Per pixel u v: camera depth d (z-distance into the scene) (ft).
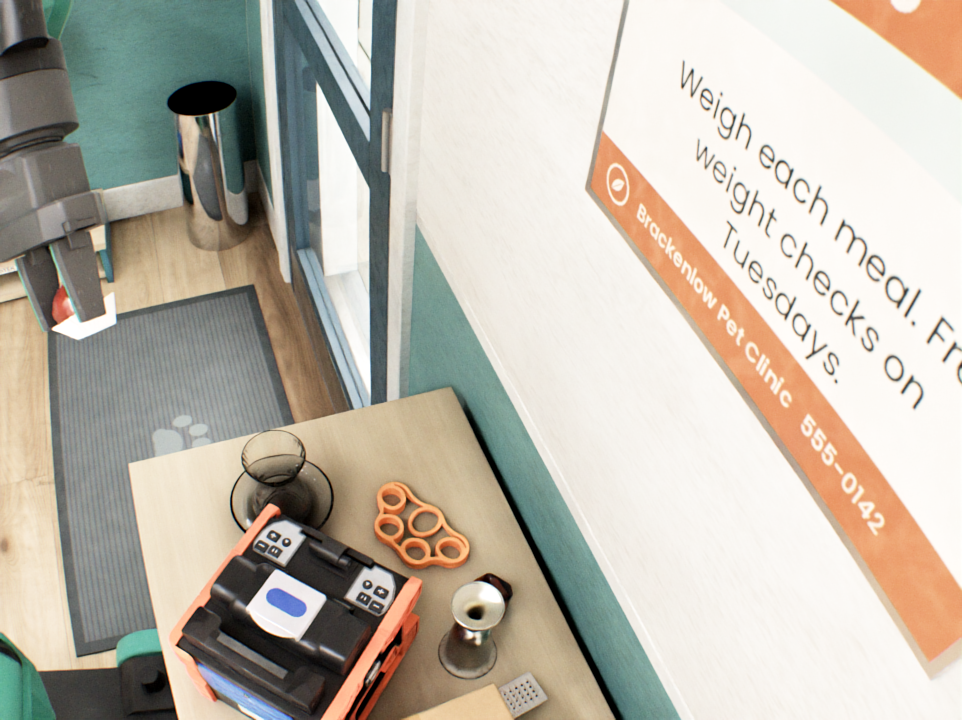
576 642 2.403
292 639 1.899
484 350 2.739
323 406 6.640
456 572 2.532
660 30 1.369
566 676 2.323
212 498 2.615
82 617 5.097
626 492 1.985
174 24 6.770
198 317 7.151
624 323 1.813
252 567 2.014
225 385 6.658
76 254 1.690
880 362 1.068
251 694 1.883
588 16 1.635
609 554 2.157
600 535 2.187
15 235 1.666
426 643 2.357
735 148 1.267
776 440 1.339
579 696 2.281
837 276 1.116
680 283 1.516
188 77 7.230
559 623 2.442
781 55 1.105
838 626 1.295
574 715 2.238
